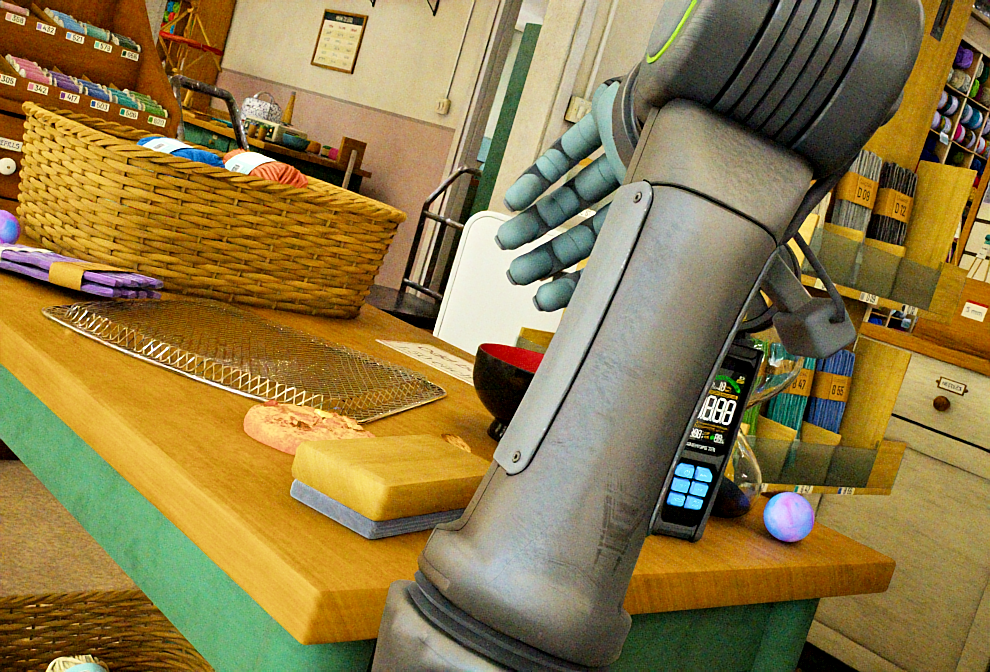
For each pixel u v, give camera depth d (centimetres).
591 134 58.0
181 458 60.1
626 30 403.5
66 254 105.5
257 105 692.1
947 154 504.6
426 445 65.1
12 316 79.6
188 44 781.8
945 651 245.7
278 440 66.7
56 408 69.6
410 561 55.0
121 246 102.5
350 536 55.9
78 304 84.2
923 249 136.4
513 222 59.8
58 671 111.0
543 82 392.6
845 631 262.4
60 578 206.5
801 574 76.7
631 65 410.3
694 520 73.6
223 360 80.4
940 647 246.5
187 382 75.9
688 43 35.7
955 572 246.2
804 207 39.6
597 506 35.3
